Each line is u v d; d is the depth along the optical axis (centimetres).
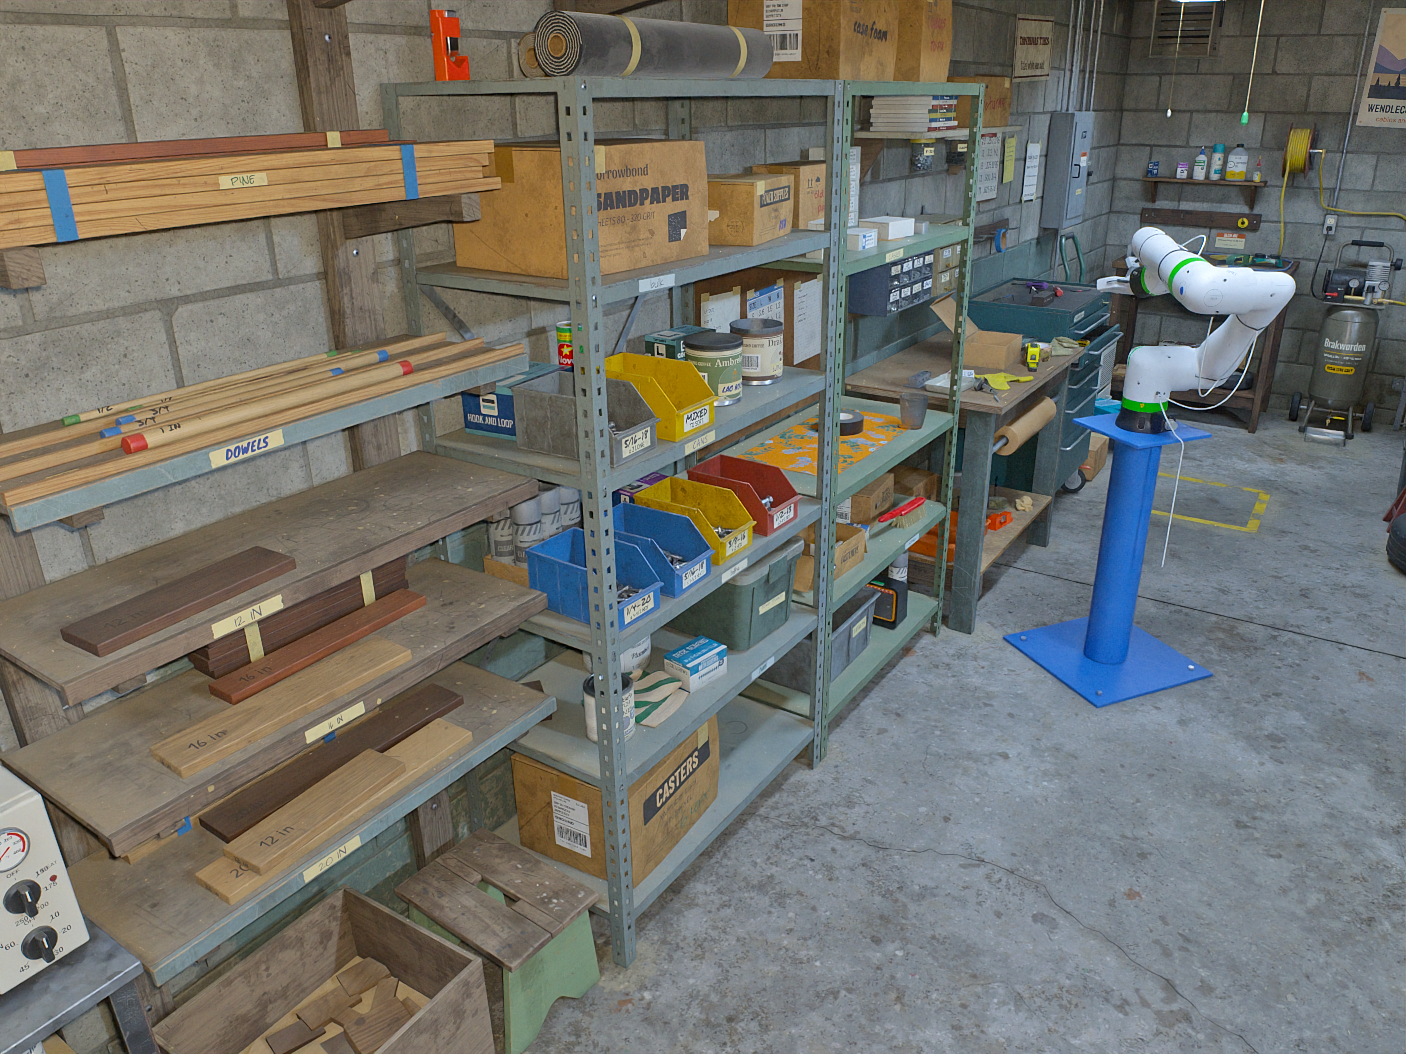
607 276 181.6
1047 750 300.7
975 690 331.7
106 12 140.6
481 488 180.1
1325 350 561.7
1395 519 419.2
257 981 189.7
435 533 165.9
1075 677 335.8
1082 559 423.5
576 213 164.6
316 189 139.7
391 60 181.7
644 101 242.6
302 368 161.5
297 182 137.3
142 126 148.2
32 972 121.9
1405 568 401.2
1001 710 320.7
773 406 230.4
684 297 268.9
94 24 140.0
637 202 184.9
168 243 155.3
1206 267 270.3
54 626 133.9
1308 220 579.9
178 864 157.7
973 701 325.7
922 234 294.4
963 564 358.0
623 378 204.5
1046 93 489.5
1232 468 523.8
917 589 399.8
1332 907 239.5
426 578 199.6
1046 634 362.8
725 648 244.9
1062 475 453.3
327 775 175.8
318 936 201.1
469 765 184.5
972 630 366.1
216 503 171.4
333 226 174.1
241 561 148.0
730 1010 216.0
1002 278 489.7
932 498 397.7
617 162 178.6
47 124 137.4
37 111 136.0
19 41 132.3
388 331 194.1
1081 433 468.0
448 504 173.2
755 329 235.7
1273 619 373.0
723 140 273.1
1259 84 571.0
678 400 216.0
